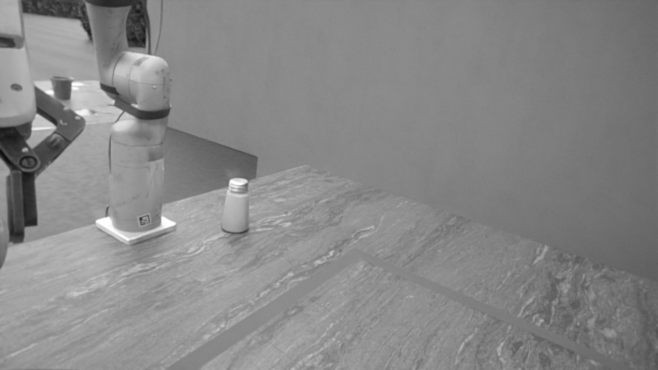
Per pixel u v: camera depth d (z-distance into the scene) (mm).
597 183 1834
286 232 965
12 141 278
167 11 4891
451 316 749
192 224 942
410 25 2138
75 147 4083
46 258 750
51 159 295
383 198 1254
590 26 1755
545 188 1943
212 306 687
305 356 611
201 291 720
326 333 663
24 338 578
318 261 864
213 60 4650
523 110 1937
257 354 602
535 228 1994
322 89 2463
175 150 4408
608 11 1718
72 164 3666
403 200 1261
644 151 1733
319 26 2406
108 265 755
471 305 790
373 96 2305
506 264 964
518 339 713
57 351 562
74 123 308
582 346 720
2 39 244
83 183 3326
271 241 916
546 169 1928
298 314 697
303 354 614
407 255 940
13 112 271
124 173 812
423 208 1222
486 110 2019
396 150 2288
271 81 2644
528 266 970
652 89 1689
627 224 1804
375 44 2250
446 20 2045
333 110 2449
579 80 1806
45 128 4500
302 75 2518
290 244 915
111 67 768
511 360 662
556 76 1847
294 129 2614
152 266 770
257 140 4517
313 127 2539
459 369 628
